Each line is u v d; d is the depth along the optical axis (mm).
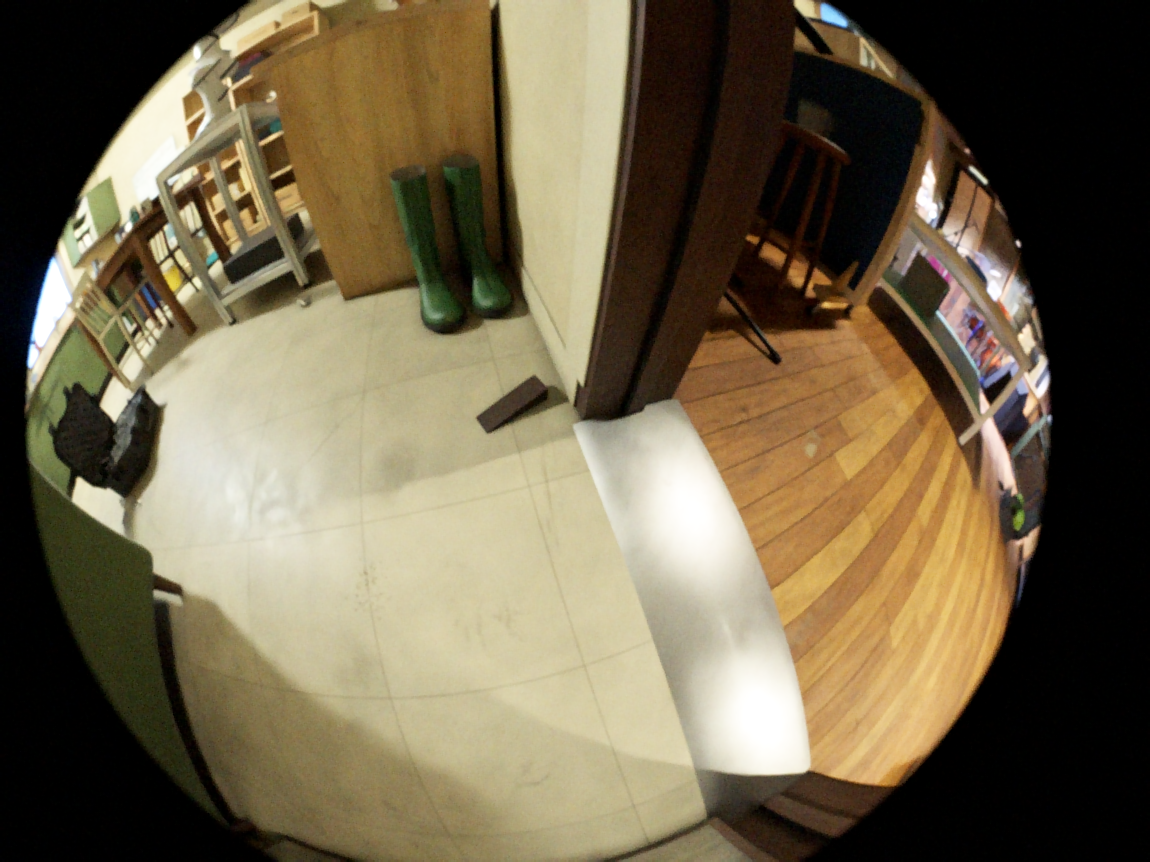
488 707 324
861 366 728
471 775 250
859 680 237
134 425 435
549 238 493
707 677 325
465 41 314
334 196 563
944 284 515
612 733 296
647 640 378
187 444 544
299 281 886
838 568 395
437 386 637
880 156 282
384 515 485
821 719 220
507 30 271
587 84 191
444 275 886
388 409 606
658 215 267
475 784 240
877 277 597
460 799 218
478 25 277
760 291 907
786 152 687
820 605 363
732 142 181
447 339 717
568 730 303
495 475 530
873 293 1195
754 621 365
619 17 91
